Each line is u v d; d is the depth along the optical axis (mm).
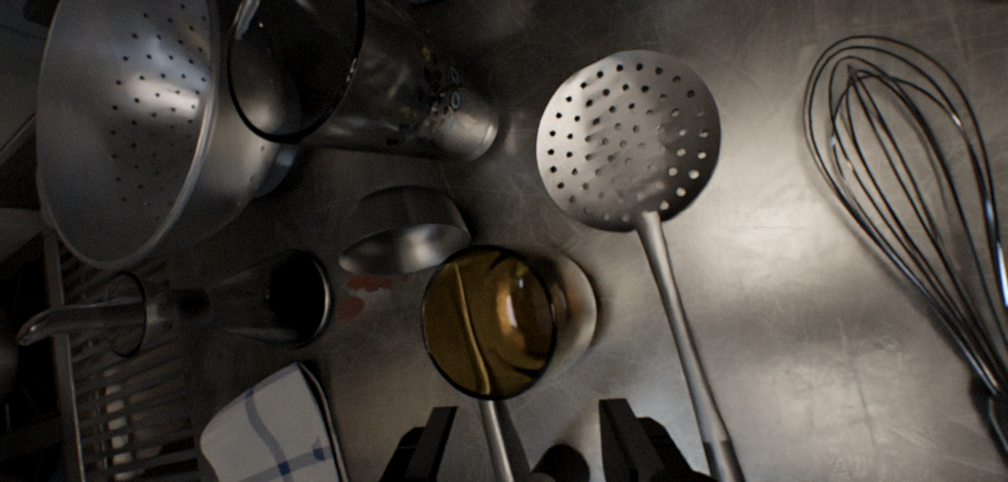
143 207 446
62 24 414
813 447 242
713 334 265
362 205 288
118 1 421
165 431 821
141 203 448
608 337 293
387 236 350
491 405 320
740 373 258
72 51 427
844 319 237
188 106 476
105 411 778
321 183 417
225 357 475
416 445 115
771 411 251
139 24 440
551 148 306
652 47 286
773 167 254
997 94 213
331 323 406
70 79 433
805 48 249
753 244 257
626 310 288
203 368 492
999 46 213
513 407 322
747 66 261
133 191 452
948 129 221
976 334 214
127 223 429
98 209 427
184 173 469
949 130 221
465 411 340
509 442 323
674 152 274
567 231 308
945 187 221
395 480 92
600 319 296
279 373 401
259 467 408
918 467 222
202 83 471
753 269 257
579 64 307
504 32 334
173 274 523
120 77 455
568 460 288
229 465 407
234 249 473
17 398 943
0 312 908
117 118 460
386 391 375
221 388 476
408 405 365
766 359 253
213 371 483
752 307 257
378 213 280
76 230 399
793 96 250
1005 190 211
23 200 832
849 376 236
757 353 255
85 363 823
